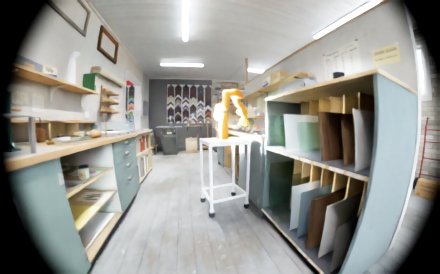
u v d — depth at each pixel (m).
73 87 1.133
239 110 1.901
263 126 2.788
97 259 0.717
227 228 1.262
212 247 1.014
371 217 0.483
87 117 1.570
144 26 2.005
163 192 1.979
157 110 4.993
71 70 1.088
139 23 1.906
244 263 0.849
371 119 0.592
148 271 0.727
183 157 4.247
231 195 1.926
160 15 1.800
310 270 0.715
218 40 2.674
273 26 2.125
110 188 1.172
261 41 2.660
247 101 3.466
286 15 1.805
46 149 0.497
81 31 1.228
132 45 2.546
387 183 0.498
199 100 5.299
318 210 0.811
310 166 1.215
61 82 0.934
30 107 0.755
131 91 4.674
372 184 0.448
